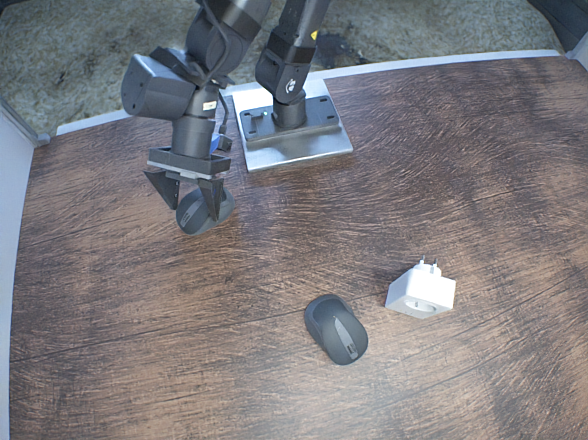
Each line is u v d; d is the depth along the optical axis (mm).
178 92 355
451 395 403
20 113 1533
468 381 410
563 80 691
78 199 547
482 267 484
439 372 417
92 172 573
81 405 398
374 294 469
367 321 452
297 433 388
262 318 456
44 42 1763
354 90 657
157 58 351
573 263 481
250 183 556
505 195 542
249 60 1776
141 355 431
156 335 444
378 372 420
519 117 628
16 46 1722
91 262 494
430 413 394
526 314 448
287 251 501
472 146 591
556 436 366
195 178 410
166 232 517
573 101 658
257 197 544
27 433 375
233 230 517
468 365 419
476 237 507
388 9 2029
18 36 1729
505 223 517
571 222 516
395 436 383
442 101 644
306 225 520
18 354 425
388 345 436
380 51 1813
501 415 386
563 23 1579
